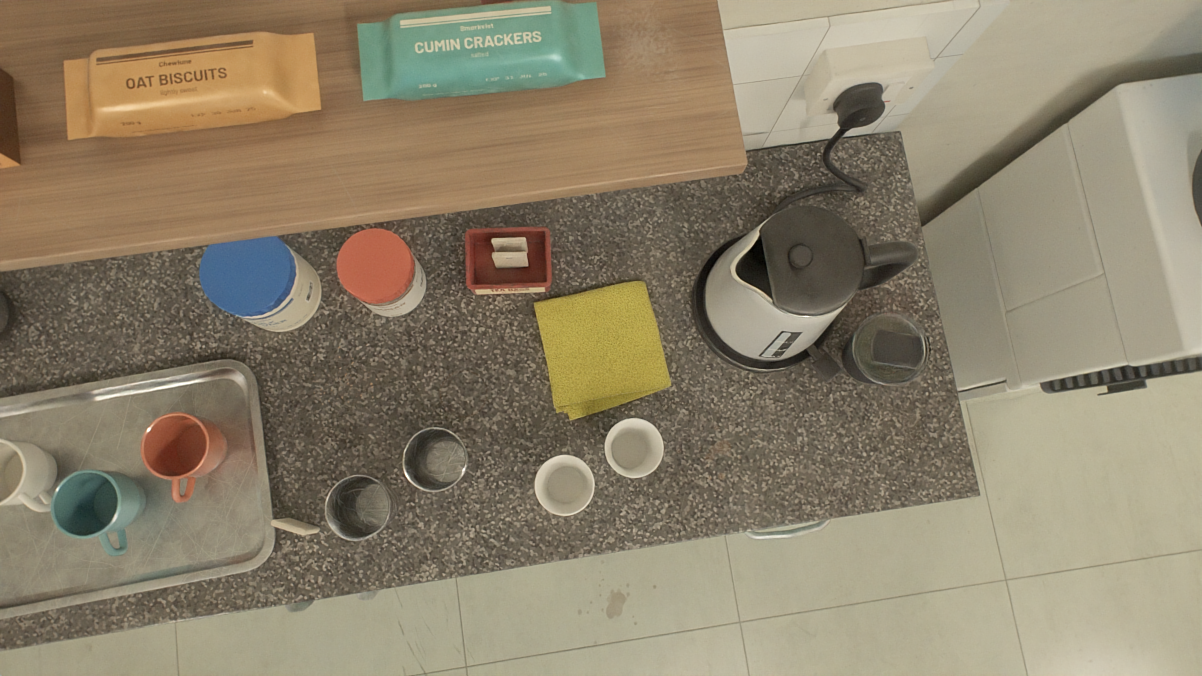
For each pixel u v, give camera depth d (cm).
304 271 99.5
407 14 57.4
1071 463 191.1
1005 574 186.7
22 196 59.2
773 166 110.8
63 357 104.1
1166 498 190.4
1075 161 110.1
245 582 100.4
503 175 60.5
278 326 101.8
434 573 101.1
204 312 105.5
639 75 62.0
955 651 183.6
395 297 97.3
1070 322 115.4
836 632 183.5
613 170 60.7
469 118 61.1
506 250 105.4
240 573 100.5
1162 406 193.8
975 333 141.5
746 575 185.0
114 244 58.8
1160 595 186.8
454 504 102.5
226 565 99.0
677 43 62.5
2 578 99.3
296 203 59.7
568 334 105.1
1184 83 100.2
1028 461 190.9
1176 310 96.0
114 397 103.1
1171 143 98.9
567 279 107.5
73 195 59.3
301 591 100.4
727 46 82.4
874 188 110.7
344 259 95.9
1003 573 186.7
